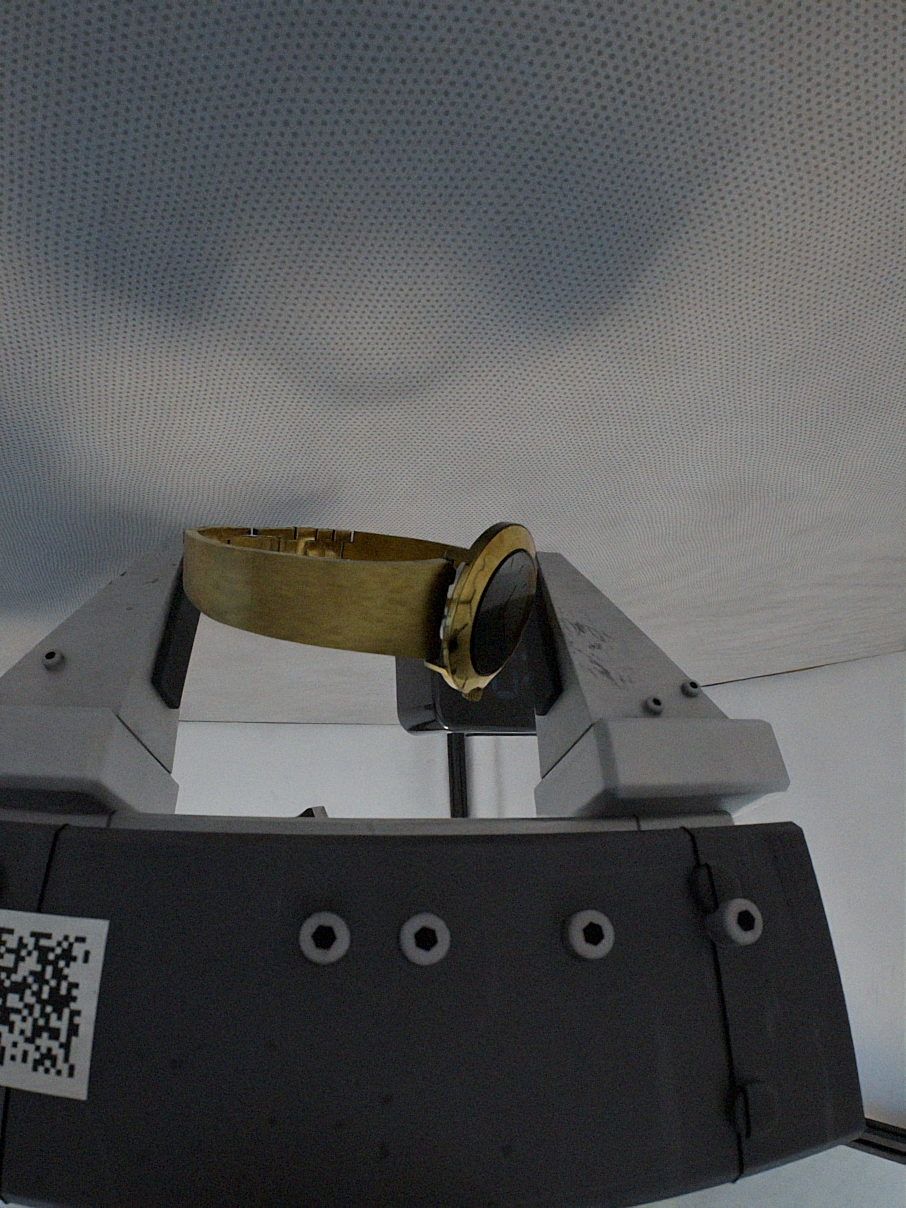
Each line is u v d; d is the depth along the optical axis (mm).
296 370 116
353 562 66
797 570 251
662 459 156
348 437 144
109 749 63
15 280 79
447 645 73
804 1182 1494
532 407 132
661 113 56
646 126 58
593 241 81
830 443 139
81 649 74
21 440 129
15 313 87
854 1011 484
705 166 63
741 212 71
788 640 419
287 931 50
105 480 155
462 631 73
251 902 51
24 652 368
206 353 108
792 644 436
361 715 922
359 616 69
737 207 70
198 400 123
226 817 68
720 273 85
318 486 170
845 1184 1410
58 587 244
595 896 54
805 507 182
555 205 74
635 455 154
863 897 497
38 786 59
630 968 50
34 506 165
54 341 96
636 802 67
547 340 108
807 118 51
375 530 205
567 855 56
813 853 558
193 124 57
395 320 102
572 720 79
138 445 139
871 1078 449
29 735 61
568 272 89
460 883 54
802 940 52
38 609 274
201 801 916
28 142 54
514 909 53
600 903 54
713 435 141
